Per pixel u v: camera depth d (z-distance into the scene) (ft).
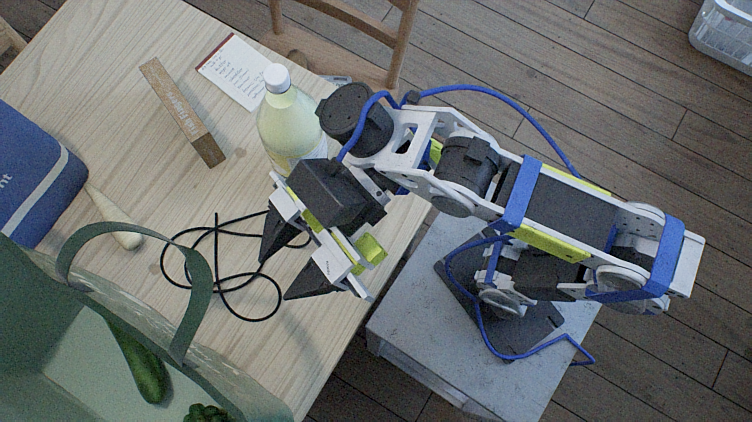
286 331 3.192
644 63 6.459
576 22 6.608
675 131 6.224
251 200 3.407
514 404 3.094
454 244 3.343
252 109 3.550
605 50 6.505
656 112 6.288
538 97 6.337
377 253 2.002
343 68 4.768
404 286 3.273
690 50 6.507
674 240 1.835
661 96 6.343
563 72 6.425
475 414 4.119
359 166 1.915
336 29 6.575
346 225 2.024
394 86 4.690
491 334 3.166
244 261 3.303
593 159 6.130
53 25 3.743
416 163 1.795
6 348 2.879
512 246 2.696
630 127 6.237
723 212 5.966
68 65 3.660
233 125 3.544
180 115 3.122
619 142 6.187
